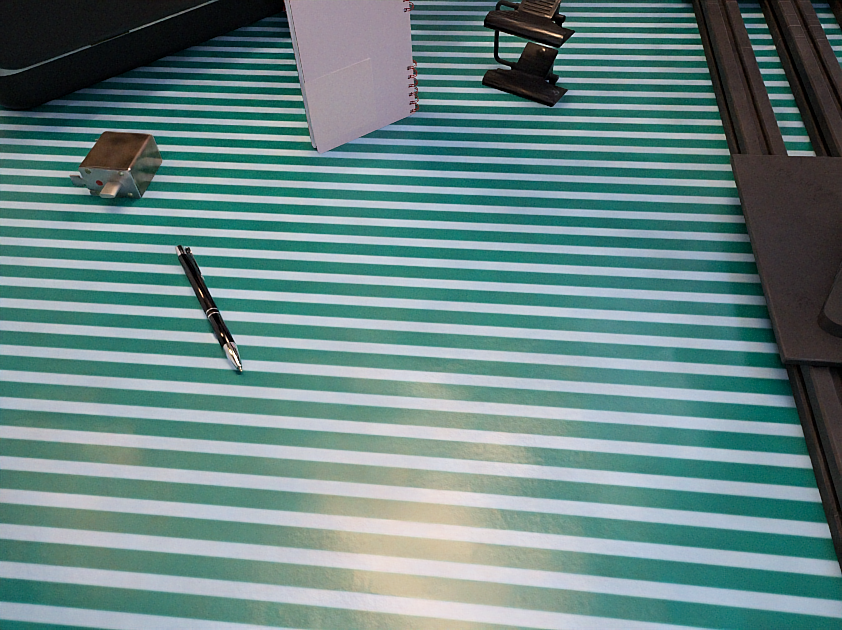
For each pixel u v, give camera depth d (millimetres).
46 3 612
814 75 632
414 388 473
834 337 442
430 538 407
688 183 594
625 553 397
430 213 584
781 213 514
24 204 610
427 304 520
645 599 381
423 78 712
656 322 501
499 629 374
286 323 514
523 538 405
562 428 450
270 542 409
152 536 415
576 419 453
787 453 433
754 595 381
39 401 479
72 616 388
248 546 409
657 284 524
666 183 596
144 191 613
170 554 408
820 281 471
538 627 374
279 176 622
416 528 411
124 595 394
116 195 610
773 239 498
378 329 507
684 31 747
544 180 604
